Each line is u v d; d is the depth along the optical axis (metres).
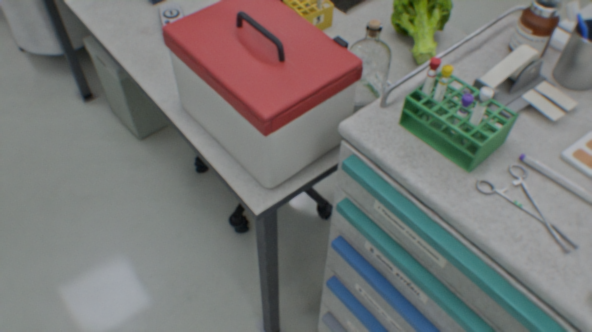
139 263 1.681
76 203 1.824
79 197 1.840
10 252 1.700
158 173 1.912
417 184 0.713
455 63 0.872
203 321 1.562
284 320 1.567
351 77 0.883
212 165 0.979
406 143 0.759
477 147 0.716
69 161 1.941
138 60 1.162
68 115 2.089
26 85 2.194
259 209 0.915
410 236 0.787
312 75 0.850
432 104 0.764
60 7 2.015
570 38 0.799
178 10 1.247
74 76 2.058
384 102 0.796
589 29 0.818
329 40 0.908
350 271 1.033
